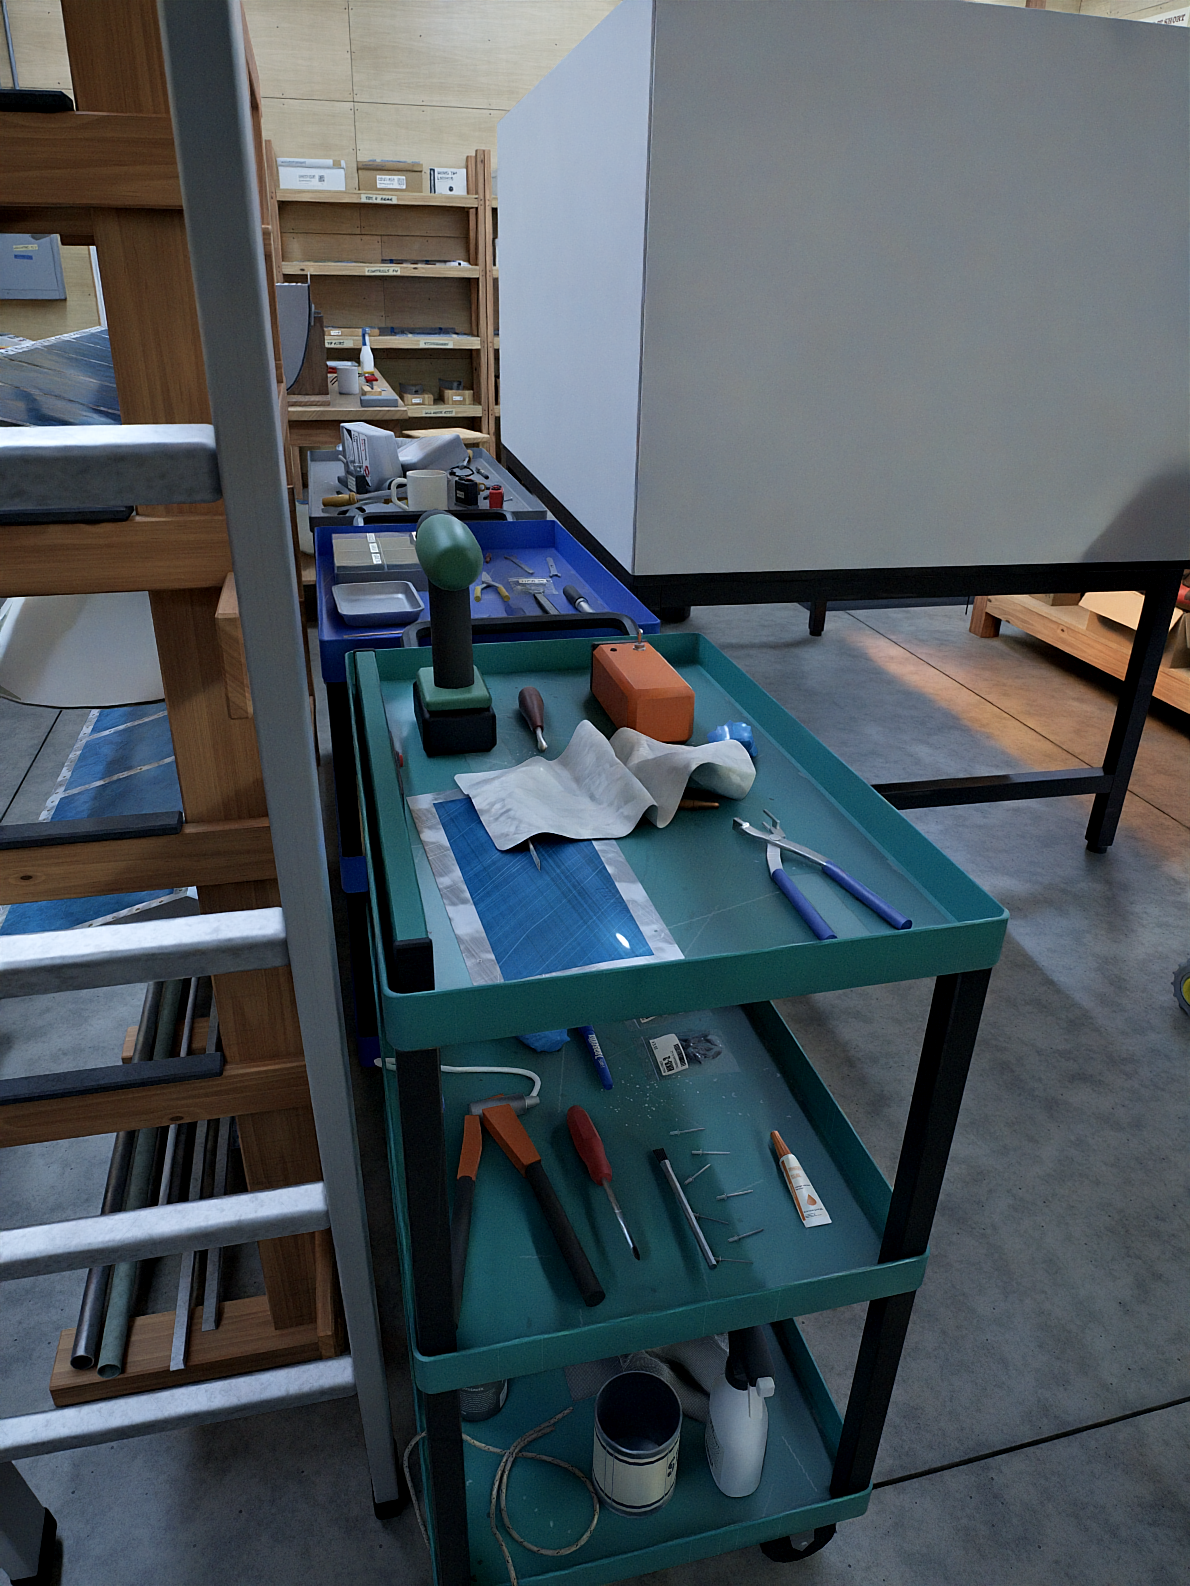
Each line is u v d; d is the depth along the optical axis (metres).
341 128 6.174
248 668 0.514
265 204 2.427
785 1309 0.871
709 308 1.883
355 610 1.655
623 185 1.914
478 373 6.871
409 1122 0.694
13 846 0.976
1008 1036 2.005
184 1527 1.173
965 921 0.735
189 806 1.029
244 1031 1.155
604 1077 1.126
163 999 2.046
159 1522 1.177
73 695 1.277
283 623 0.503
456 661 1.056
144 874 1.028
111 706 1.272
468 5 6.062
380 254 6.514
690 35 1.691
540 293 2.792
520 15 6.146
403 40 6.060
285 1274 1.324
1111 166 1.923
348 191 5.933
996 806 2.904
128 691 1.283
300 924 0.619
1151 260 2.016
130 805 1.592
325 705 3.466
